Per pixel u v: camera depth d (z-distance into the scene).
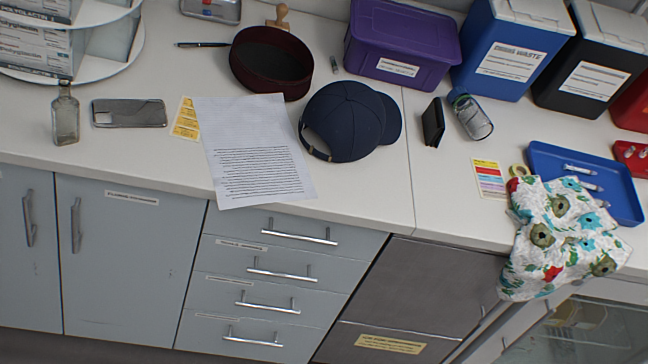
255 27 1.505
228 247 1.461
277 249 1.462
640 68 1.577
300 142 1.397
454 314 1.705
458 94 1.570
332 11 1.690
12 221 1.403
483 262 1.508
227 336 1.728
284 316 1.708
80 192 1.318
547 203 1.425
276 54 1.549
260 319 1.728
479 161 1.508
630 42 1.529
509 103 1.683
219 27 1.566
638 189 1.601
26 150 1.197
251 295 1.627
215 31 1.552
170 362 1.959
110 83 1.357
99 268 1.543
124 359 1.929
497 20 1.472
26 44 1.236
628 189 1.568
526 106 1.695
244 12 1.628
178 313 1.709
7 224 1.412
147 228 1.411
